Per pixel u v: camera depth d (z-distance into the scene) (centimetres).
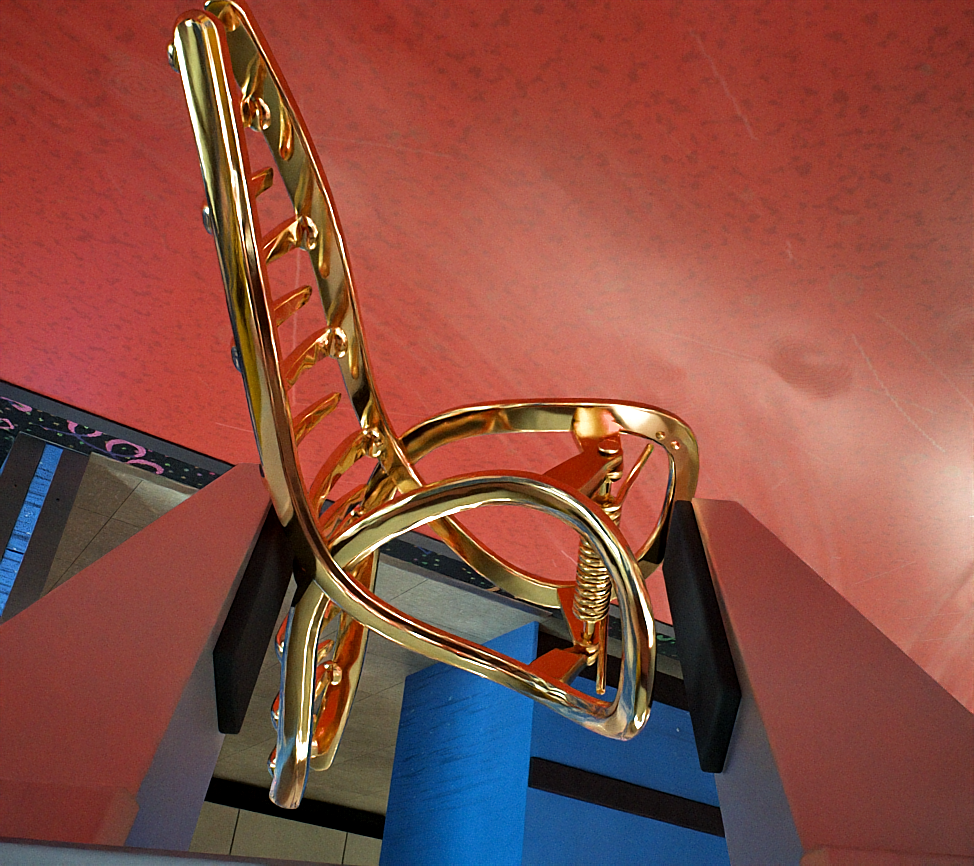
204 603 9.4
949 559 19.7
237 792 404.5
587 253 13.4
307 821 414.9
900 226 12.4
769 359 14.9
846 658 9.3
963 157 11.4
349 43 11.0
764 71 10.7
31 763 7.5
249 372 9.6
